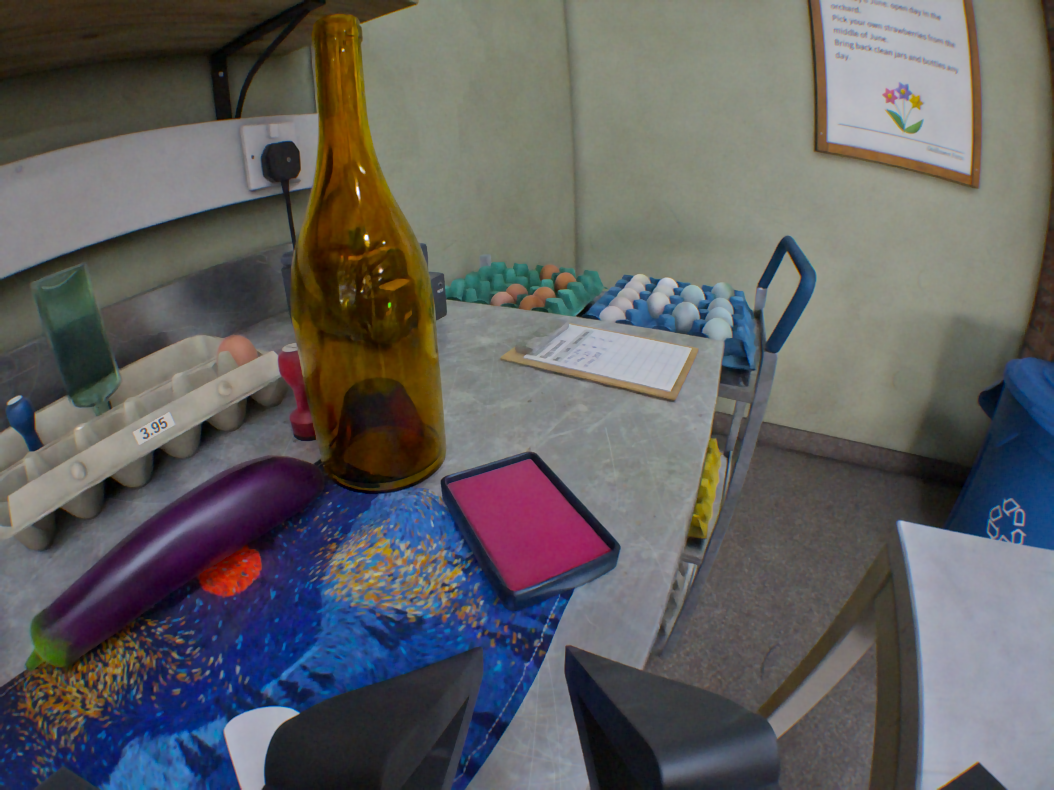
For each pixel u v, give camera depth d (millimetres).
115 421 345
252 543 255
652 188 1540
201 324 567
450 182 1015
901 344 1178
